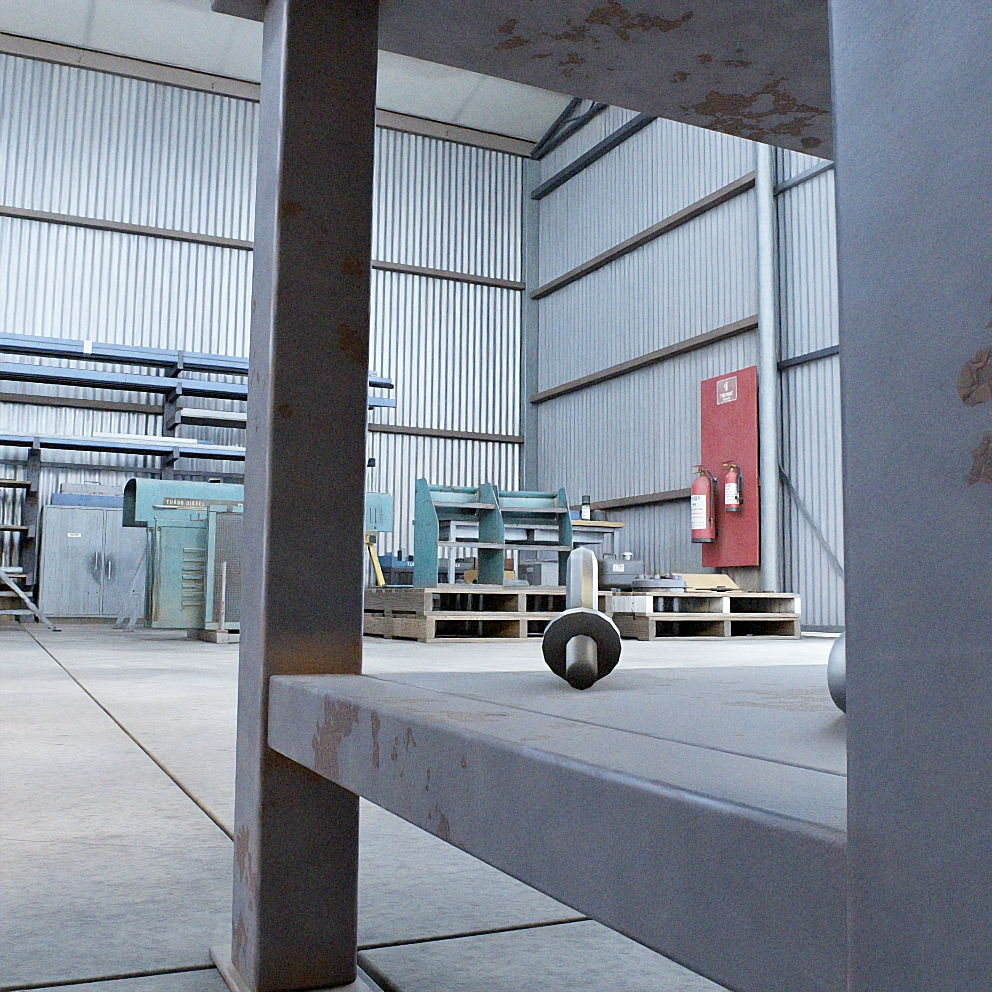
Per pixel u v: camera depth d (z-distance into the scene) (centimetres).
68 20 907.9
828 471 737.1
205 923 71.8
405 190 1072.6
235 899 61.3
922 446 17.5
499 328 1105.3
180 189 975.0
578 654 51.1
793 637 673.4
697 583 707.2
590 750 30.2
